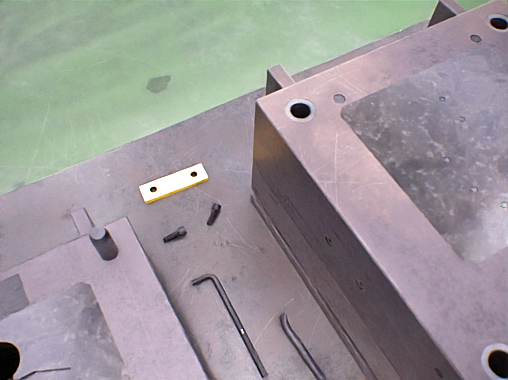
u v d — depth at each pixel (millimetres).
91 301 735
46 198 1005
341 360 851
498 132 708
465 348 552
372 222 631
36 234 964
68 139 1960
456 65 774
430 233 624
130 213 990
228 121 1113
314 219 727
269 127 727
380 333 691
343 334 845
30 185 1020
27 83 2106
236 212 995
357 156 683
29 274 755
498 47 795
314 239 765
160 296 741
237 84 2121
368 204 644
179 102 2065
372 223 630
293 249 887
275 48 2235
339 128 707
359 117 718
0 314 723
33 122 2001
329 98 735
